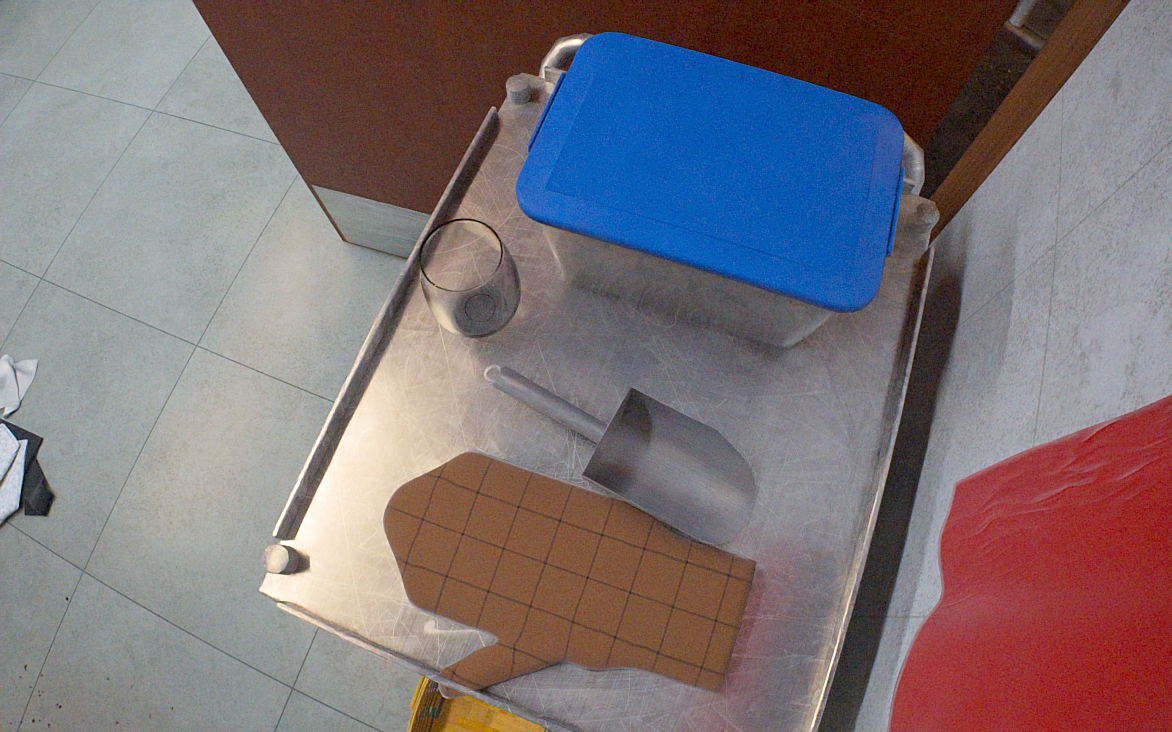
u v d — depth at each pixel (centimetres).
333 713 128.7
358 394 58.0
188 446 147.0
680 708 49.6
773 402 57.4
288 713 128.6
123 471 145.1
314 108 111.1
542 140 49.8
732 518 54.0
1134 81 41.8
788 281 45.8
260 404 150.2
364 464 56.0
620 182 48.3
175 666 131.2
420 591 51.3
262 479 144.5
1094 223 43.6
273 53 99.2
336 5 85.5
